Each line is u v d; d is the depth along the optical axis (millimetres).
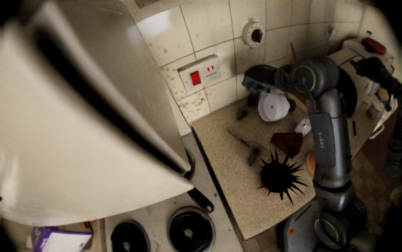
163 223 370
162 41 313
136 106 74
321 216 157
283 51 461
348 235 94
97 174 57
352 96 311
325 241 137
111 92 55
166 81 411
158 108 132
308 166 328
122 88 64
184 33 315
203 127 565
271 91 545
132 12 234
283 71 218
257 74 286
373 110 279
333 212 142
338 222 120
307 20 358
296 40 431
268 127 471
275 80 242
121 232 368
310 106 177
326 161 164
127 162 58
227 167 425
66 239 255
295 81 173
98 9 58
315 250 439
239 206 337
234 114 561
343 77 322
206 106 563
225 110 591
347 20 366
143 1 168
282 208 293
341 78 333
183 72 369
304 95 176
